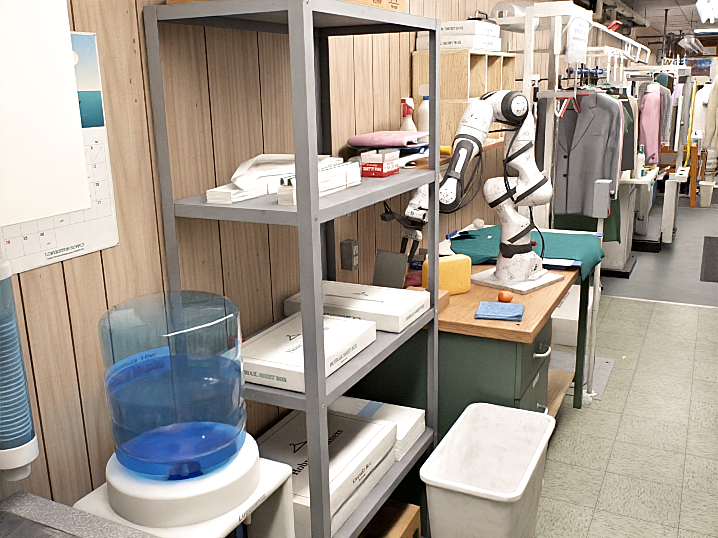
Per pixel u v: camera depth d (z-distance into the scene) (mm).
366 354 1842
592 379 3794
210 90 1774
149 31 1530
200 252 1800
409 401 2490
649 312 5133
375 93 2628
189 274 1770
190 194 1744
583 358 3586
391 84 2748
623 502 2849
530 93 3533
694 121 11007
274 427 2095
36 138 985
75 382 1474
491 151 4078
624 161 5305
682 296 5487
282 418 2247
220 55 1796
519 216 2670
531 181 2598
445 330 2326
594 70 4830
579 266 2846
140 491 1279
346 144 2459
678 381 3964
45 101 992
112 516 1318
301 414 2174
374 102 2628
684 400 3731
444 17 3193
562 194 4411
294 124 1425
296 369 1614
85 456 1518
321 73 2217
